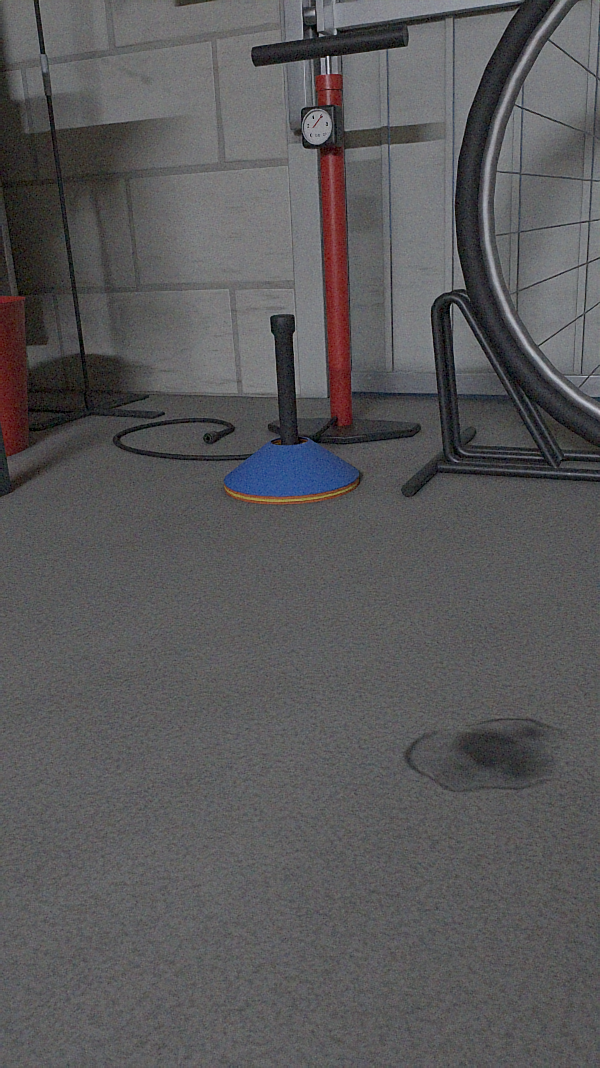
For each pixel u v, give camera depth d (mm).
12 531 1073
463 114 1563
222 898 463
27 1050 382
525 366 1166
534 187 1556
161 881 478
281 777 563
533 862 477
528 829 503
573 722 606
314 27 1588
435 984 404
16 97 1858
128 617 812
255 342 1822
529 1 1029
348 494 1148
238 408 1746
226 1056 374
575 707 625
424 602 810
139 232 1846
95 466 1359
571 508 1047
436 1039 377
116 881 480
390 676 681
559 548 923
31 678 708
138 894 469
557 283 1592
